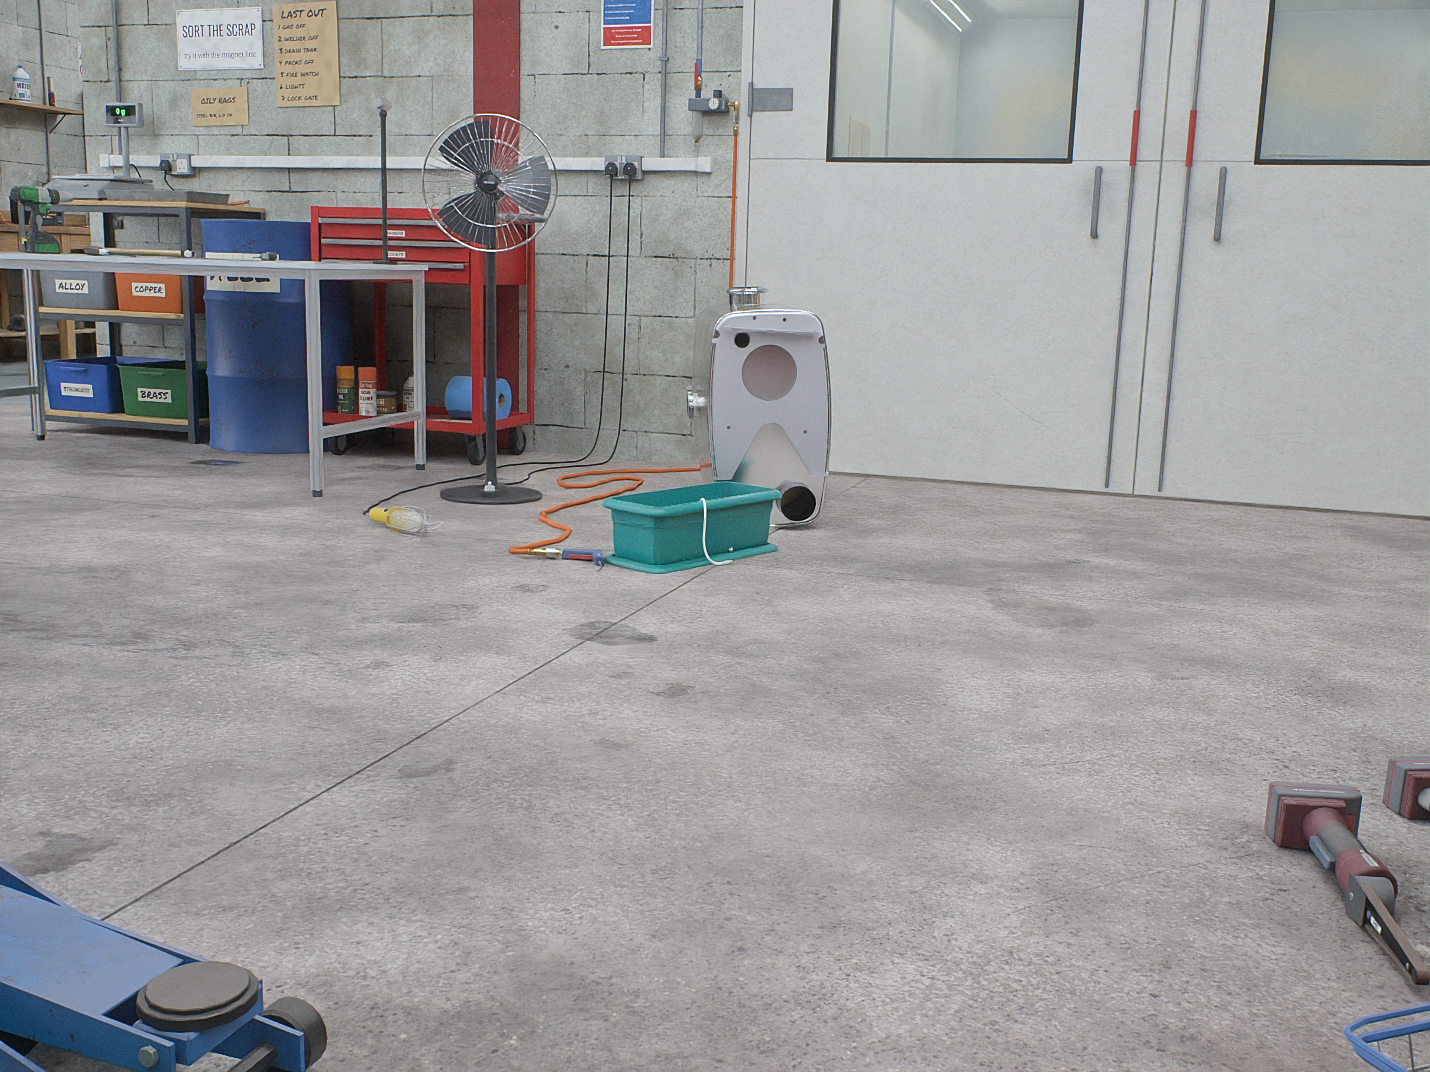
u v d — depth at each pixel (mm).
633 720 2415
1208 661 2895
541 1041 1416
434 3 5546
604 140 5416
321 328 5461
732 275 5290
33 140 9773
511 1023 1448
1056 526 4390
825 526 4274
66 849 1833
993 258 5020
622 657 2797
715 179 5300
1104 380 4968
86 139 6185
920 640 2992
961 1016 1488
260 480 4816
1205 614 3298
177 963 1289
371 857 1836
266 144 5900
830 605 3278
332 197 5841
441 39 5563
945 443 5188
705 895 1755
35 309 5549
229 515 4166
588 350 5587
